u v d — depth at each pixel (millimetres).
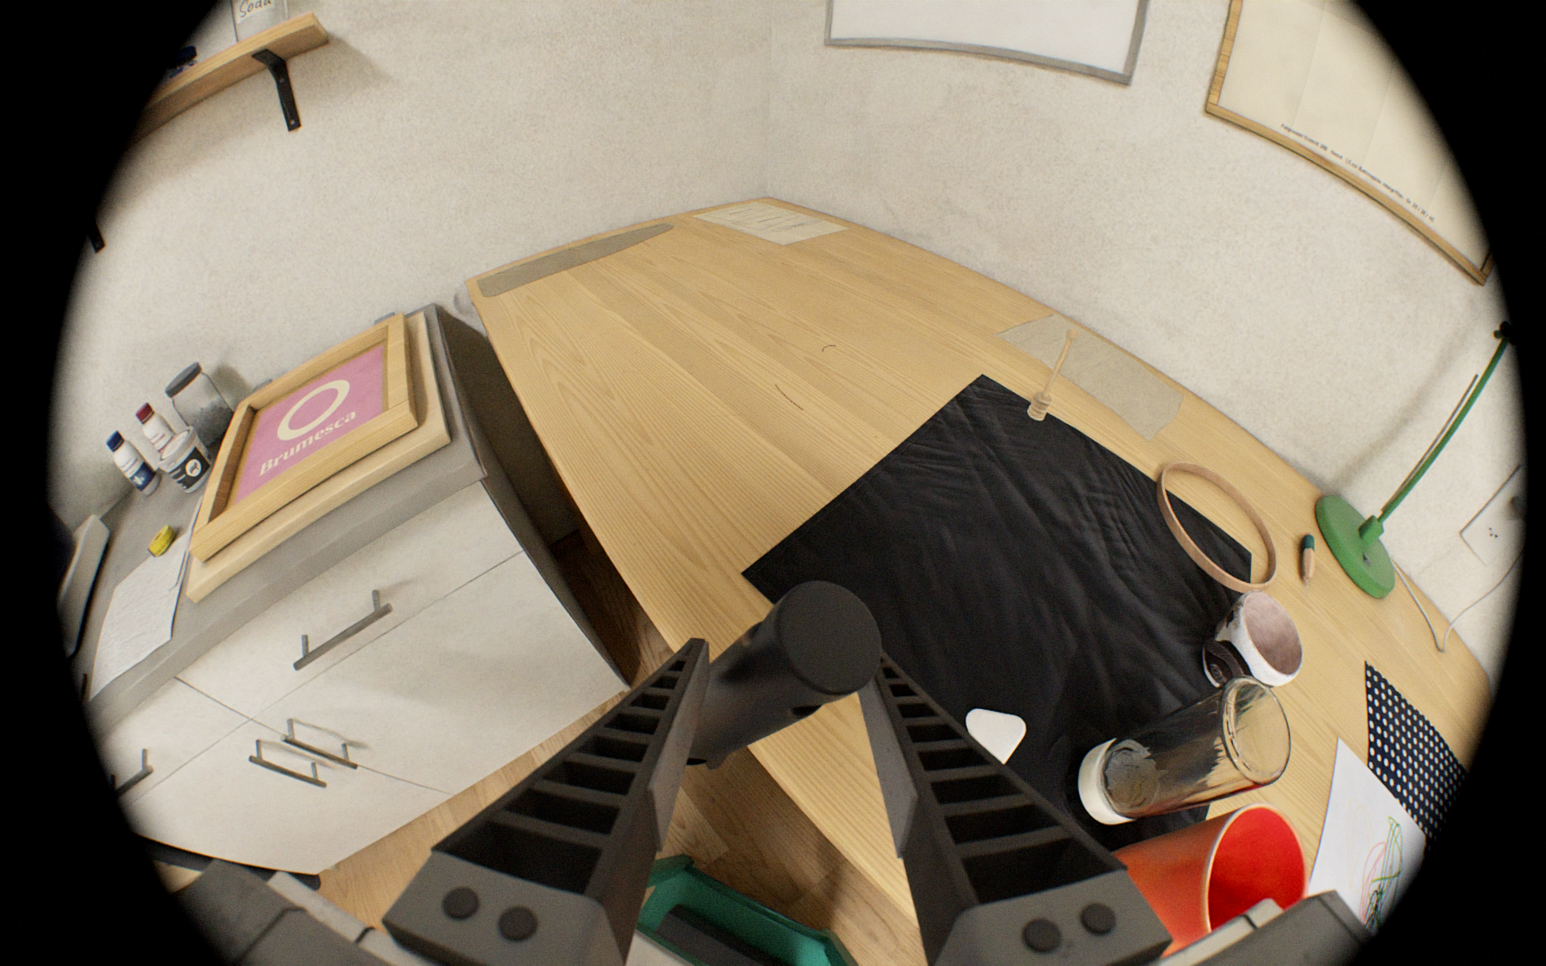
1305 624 270
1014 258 699
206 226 305
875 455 404
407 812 675
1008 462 403
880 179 820
